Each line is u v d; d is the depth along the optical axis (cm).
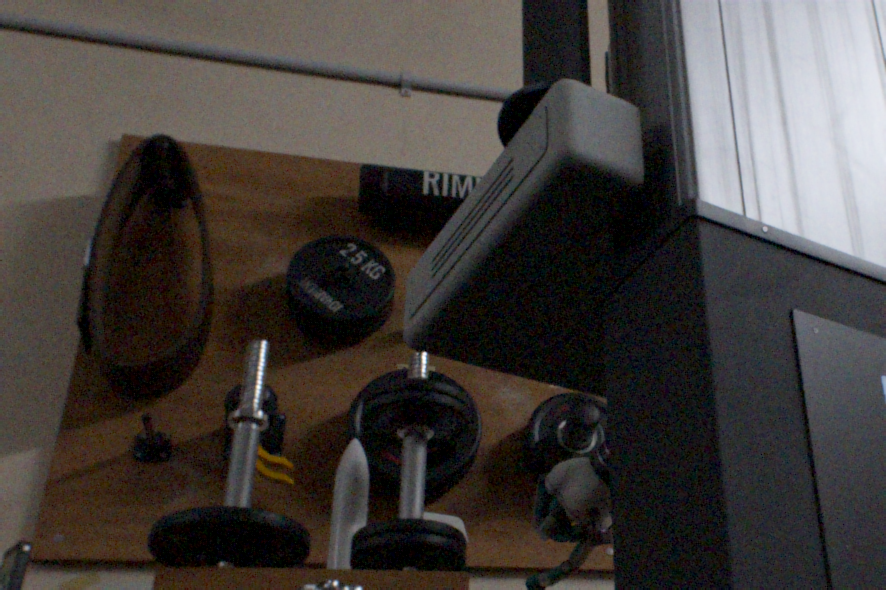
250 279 193.9
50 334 182.8
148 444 173.9
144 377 172.0
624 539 73.3
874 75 99.6
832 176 89.3
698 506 67.2
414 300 96.7
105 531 168.2
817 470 70.8
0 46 206.8
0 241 188.6
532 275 89.3
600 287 84.0
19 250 188.6
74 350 182.4
